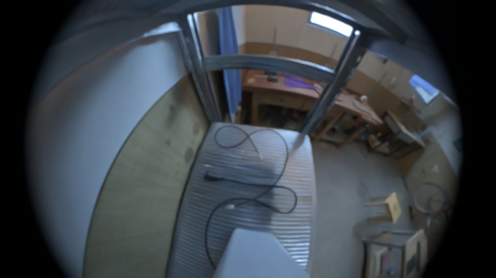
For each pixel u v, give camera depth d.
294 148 0.377
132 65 0.093
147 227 0.153
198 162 0.356
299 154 0.365
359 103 0.813
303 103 0.967
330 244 0.728
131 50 0.078
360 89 0.898
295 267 0.071
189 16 0.113
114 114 0.091
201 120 0.399
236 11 0.394
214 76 0.421
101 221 0.058
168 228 0.226
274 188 0.303
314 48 0.753
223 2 0.091
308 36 0.660
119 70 0.075
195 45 0.178
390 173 1.033
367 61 0.551
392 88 0.561
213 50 0.339
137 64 0.101
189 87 0.276
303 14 0.473
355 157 1.334
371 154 1.334
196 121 0.363
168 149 0.241
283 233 0.229
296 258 0.182
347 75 0.162
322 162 1.335
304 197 0.282
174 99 0.229
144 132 0.160
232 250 0.112
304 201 0.275
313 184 0.300
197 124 0.374
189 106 0.302
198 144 0.405
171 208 0.252
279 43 0.829
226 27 0.274
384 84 0.612
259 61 0.217
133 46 0.077
